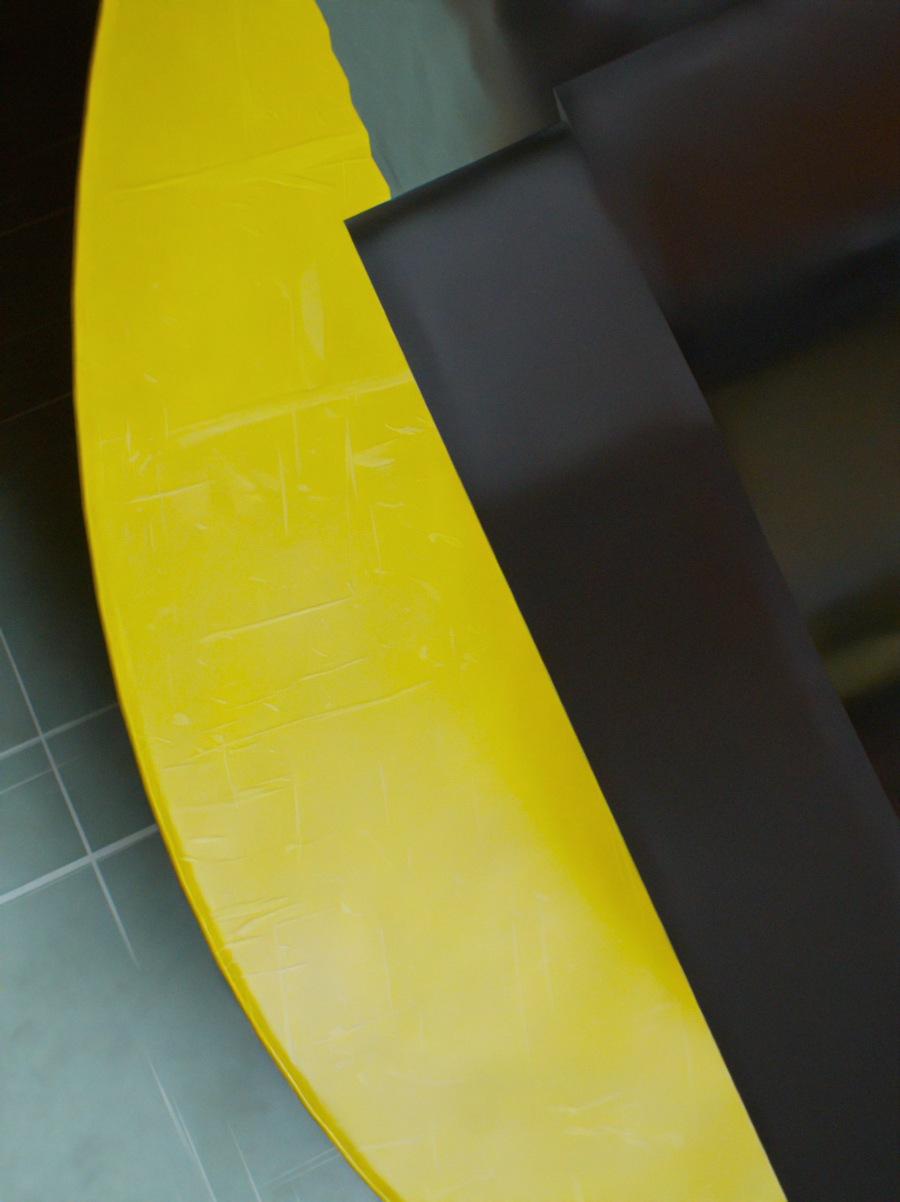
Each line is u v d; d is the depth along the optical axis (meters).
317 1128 0.233
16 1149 0.221
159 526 0.190
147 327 0.186
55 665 0.212
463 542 0.206
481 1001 0.214
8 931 0.216
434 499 0.203
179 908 0.222
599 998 0.220
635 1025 0.222
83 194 0.181
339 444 0.197
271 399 0.193
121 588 0.190
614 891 0.220
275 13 0.185
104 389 0.186
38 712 0.212
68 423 0.207
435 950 0.211
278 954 0.203
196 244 0.187
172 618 0.192
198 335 0.188
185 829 0.197
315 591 0.199
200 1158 0.229
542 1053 0.218
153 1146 0.226
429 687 0.206
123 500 0.188
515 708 0.211
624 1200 0.224
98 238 0.183
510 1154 0.217
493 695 0.210
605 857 0.219
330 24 0.050
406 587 0.203
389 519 0.201
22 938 0.216
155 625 0.192
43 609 0.210
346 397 0.196
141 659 0.192
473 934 0.212
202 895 0.199
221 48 0.184
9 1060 0.219
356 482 0.199
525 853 0.214
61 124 0.201
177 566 0.192
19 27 0.198
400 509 0.201
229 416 0.191
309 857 0.203
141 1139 0.226
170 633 0.193
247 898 0.200
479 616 0.208
